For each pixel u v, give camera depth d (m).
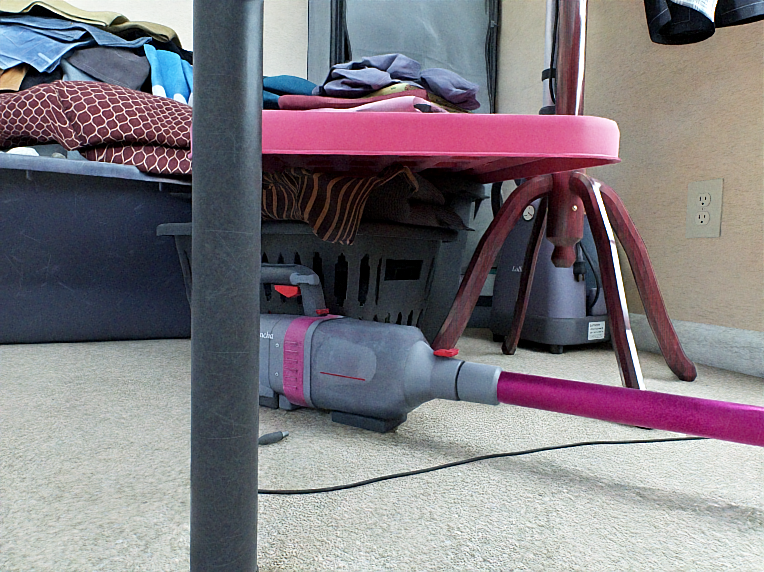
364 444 0.577
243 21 0.273
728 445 0.602
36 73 1.495
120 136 1.029
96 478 0.476
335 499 0.446
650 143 1.236
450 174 1.257
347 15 1.613
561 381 0.528
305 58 2.092
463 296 0.868
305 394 0.641
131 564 0.347
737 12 0.878
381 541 0.382
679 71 1.161
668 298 1.184
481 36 1.820
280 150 0.508
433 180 1.079
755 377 0.971
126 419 0.644
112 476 0.481
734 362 1.022
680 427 0.466
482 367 0.569
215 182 0.273
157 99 1.091
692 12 0.953
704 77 1.102
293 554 0.363
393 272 1.077
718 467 0.536
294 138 0.509
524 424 0.661
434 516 0.420
